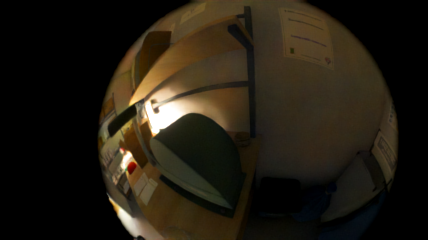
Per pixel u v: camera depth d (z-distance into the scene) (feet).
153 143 0.419
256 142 1.711
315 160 2.092
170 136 0.418
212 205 0.798
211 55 1.105
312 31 0.483
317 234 1.521
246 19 0.530
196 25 0.633
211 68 1.380
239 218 0.709
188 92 1.548
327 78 0.994
